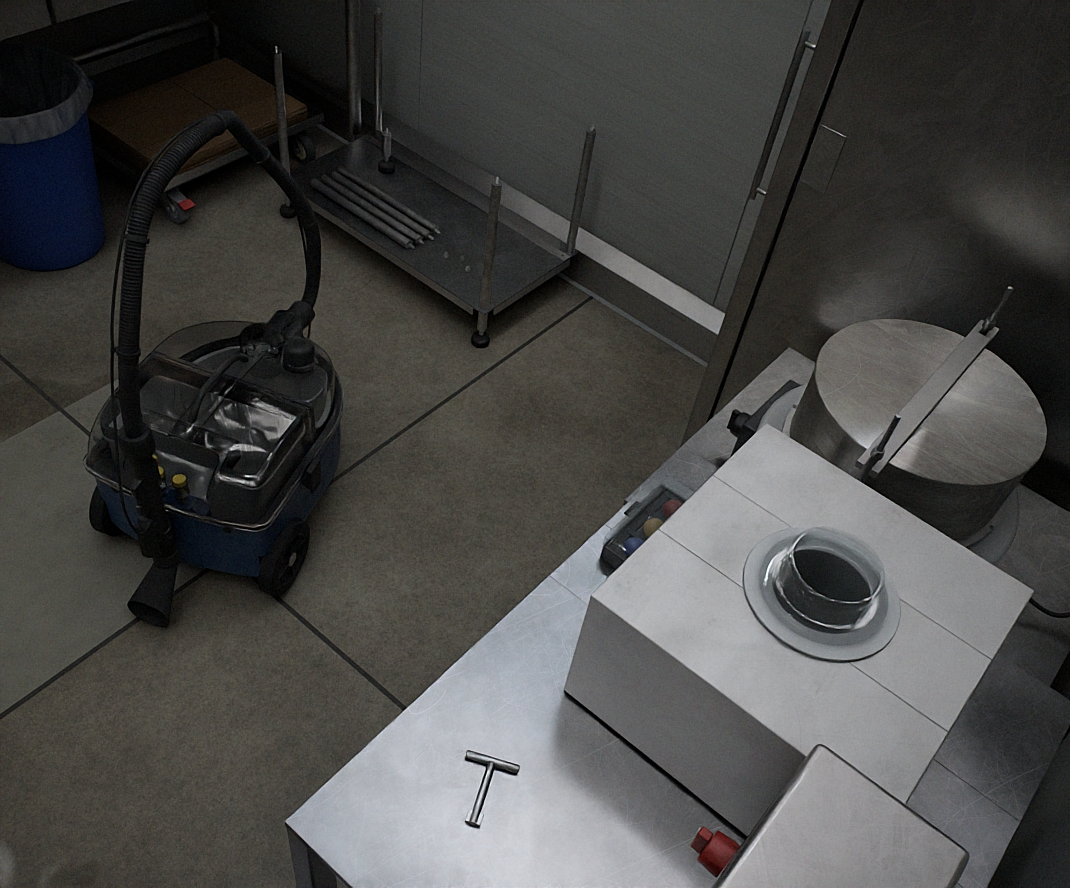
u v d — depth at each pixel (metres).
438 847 0.900
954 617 0.921
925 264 1.555
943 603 0.930
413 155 3.029
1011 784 1.013
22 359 2.494
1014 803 1.000
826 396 1.302
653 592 0.897
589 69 2.578
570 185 2.833
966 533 1.328
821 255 1.664
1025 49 1.304
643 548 0.928
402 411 2.540
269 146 3.225
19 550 2.137
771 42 2.224
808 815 0.678
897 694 0.859
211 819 1.822
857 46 1.441
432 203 2.925
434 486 2.394
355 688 2.026
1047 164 1.363
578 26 2.528
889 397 1.315
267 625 2.095
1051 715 1.072
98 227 2.746
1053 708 1.078
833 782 0.696
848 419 1.279
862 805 0.688
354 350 2.662
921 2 1.354
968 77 1.367
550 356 2.743
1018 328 1.514
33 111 2.673
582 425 2.587
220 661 2.028
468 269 2.735
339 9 3.050
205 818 1.822
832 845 0.667
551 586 1.100
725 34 2.284
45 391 2.435
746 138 2.393
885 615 0.908
